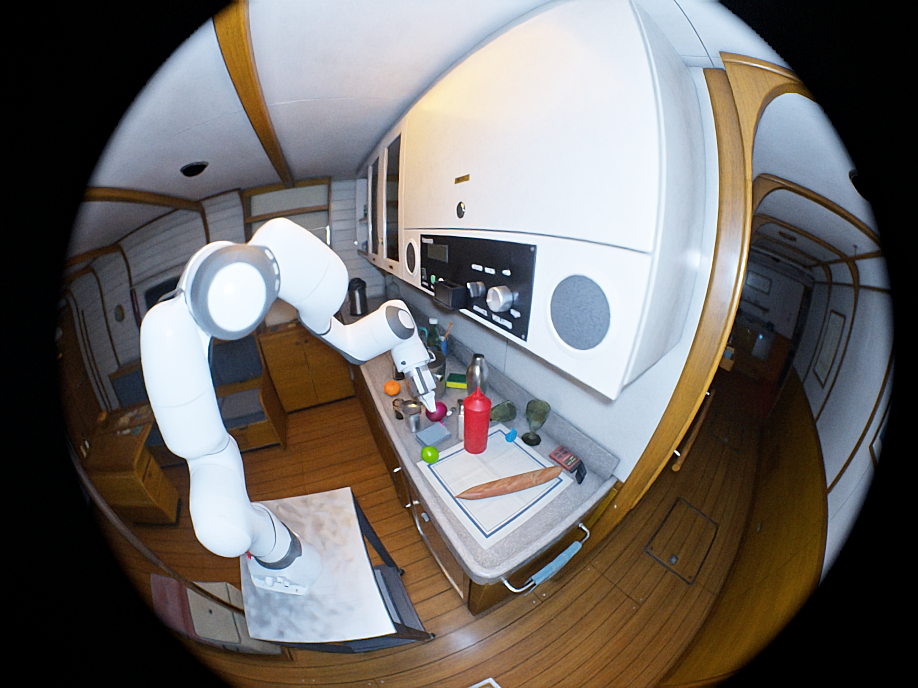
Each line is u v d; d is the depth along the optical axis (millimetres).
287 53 189
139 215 428
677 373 464
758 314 2772
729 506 1089
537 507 601
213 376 1453
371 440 1938
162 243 913
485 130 369
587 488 647
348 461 1707
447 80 410
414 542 1205
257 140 580
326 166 1284
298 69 272
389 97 570
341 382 2230
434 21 222
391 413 935
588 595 860
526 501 621
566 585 944
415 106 570
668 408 486
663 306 289
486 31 263
